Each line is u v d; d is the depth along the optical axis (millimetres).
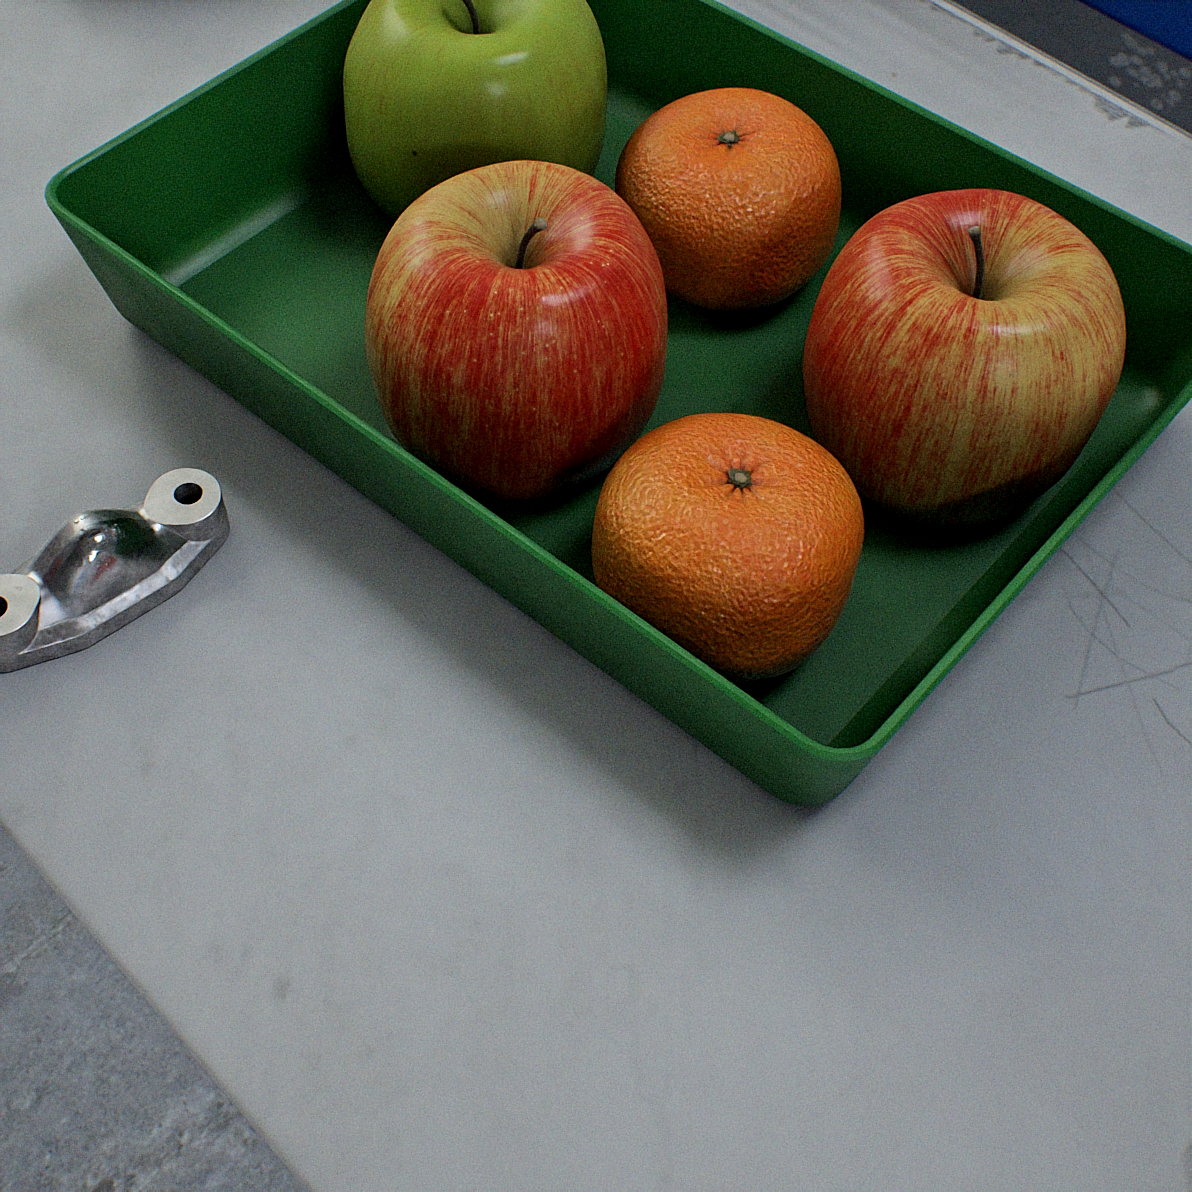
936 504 432
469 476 438
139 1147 347
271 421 461
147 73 569
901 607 435
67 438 469
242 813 398
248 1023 367
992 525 453
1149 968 379
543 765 408
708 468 403
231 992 371
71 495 456
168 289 442
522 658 427
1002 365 406
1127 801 405
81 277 508
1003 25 1867
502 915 384
